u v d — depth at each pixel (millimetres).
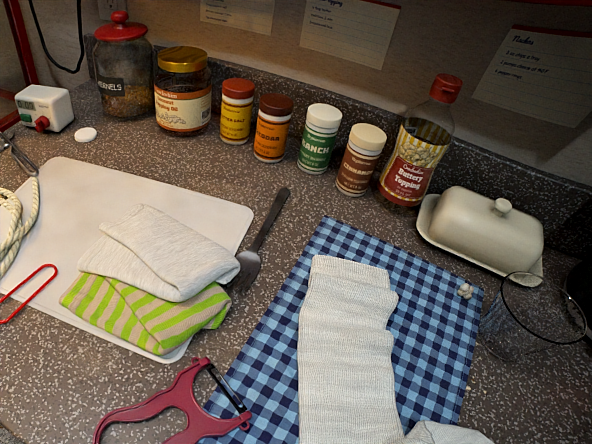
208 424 365
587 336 412
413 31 446
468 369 398
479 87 446
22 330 434
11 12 646
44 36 802
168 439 356
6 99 835
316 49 536
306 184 581
